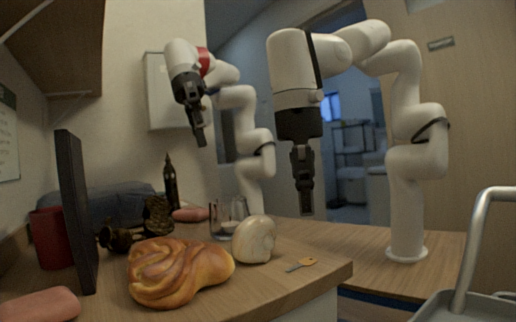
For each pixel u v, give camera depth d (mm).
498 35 909
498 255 1004
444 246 647
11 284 270
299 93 385
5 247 328
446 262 557
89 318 221
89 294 270
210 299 269
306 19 2041
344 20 2972
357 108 3966
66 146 270
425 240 722
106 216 535
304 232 1007
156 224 378
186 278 271
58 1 332
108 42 1005
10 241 355
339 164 4420
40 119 742
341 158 4368
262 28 2676
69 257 357
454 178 1231
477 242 251
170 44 623
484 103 1043
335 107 4476
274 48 394
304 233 996
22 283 279
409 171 608
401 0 1330
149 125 1031
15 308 178
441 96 1247
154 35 1116
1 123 397
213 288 294
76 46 513
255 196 1068
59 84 730
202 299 269
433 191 1347
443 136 557
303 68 386
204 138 612
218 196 1269
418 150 592
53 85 724
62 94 830
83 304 247
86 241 293
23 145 544
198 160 1223
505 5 836
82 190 336
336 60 415
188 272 278
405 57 609
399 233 638
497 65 949
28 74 580
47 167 800
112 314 233
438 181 1317
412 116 610
